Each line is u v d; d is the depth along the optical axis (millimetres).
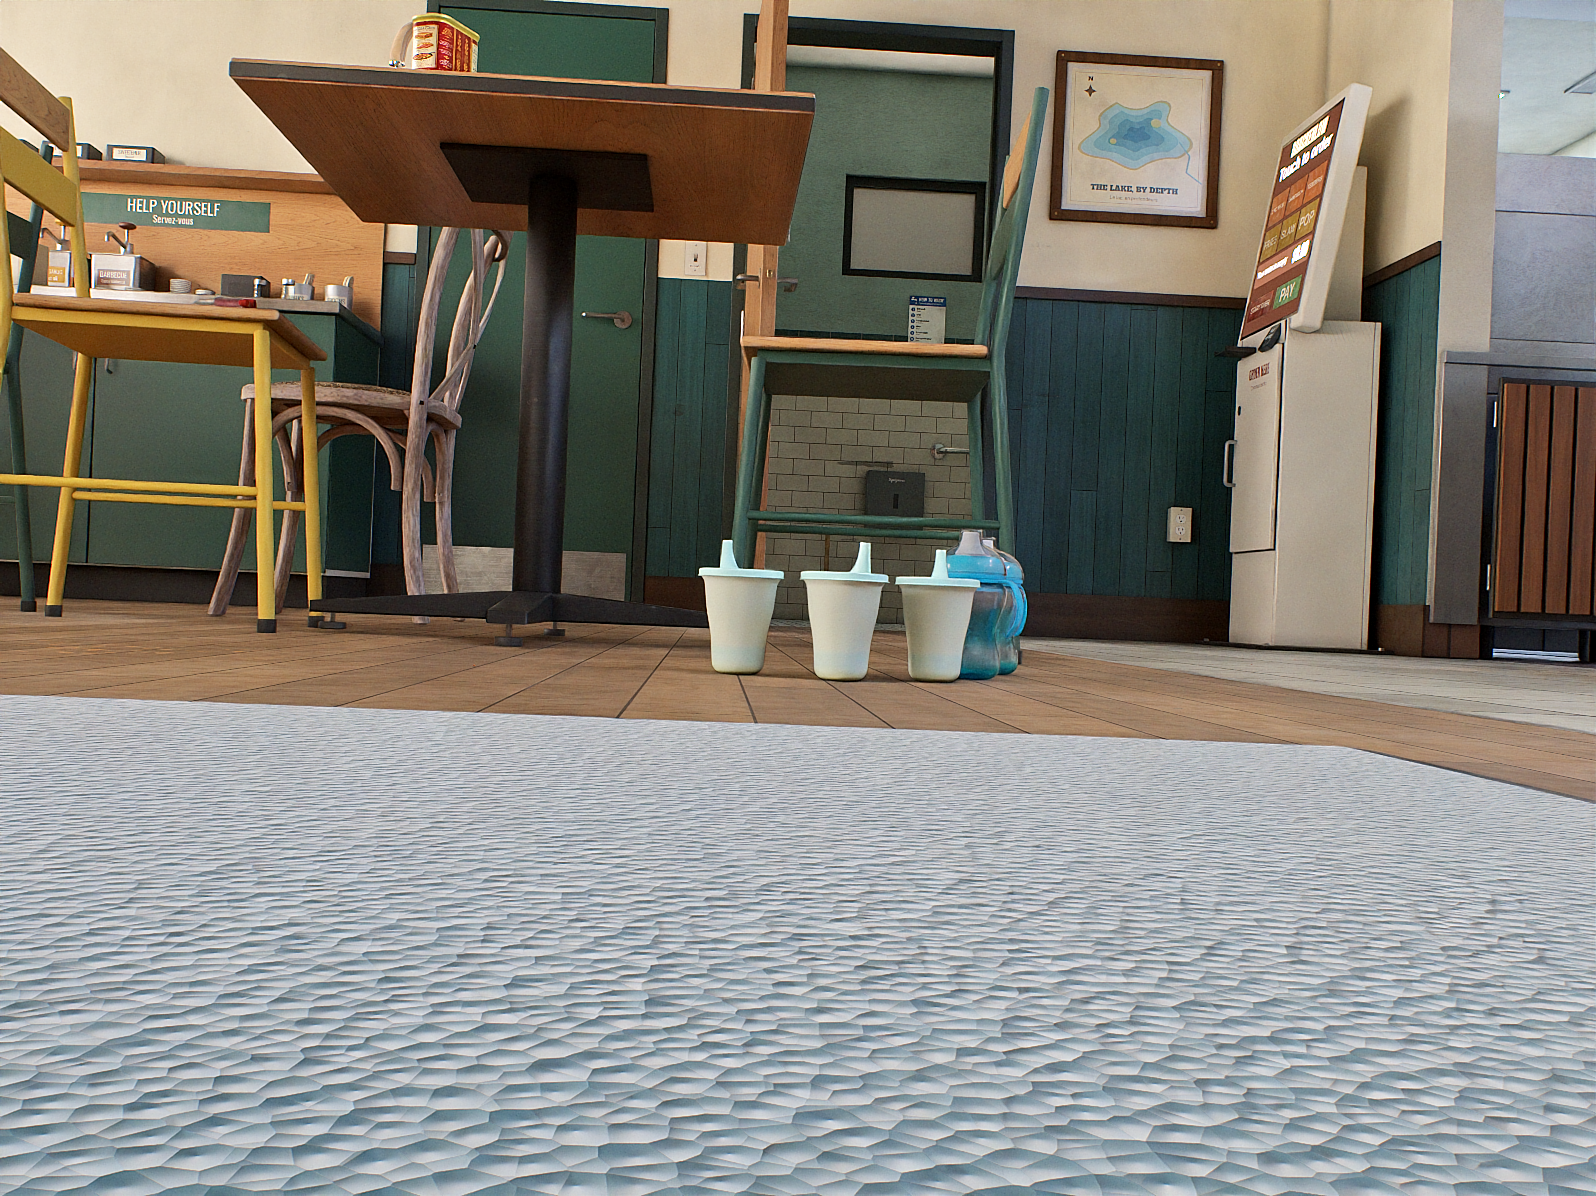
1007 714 1098
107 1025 221
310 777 514
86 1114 184
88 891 314
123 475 4459
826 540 7426
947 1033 235
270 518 2184
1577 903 376
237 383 4477
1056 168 5187
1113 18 5221
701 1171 174
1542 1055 238
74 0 5037
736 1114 194
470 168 2328
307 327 4487
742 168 2299
